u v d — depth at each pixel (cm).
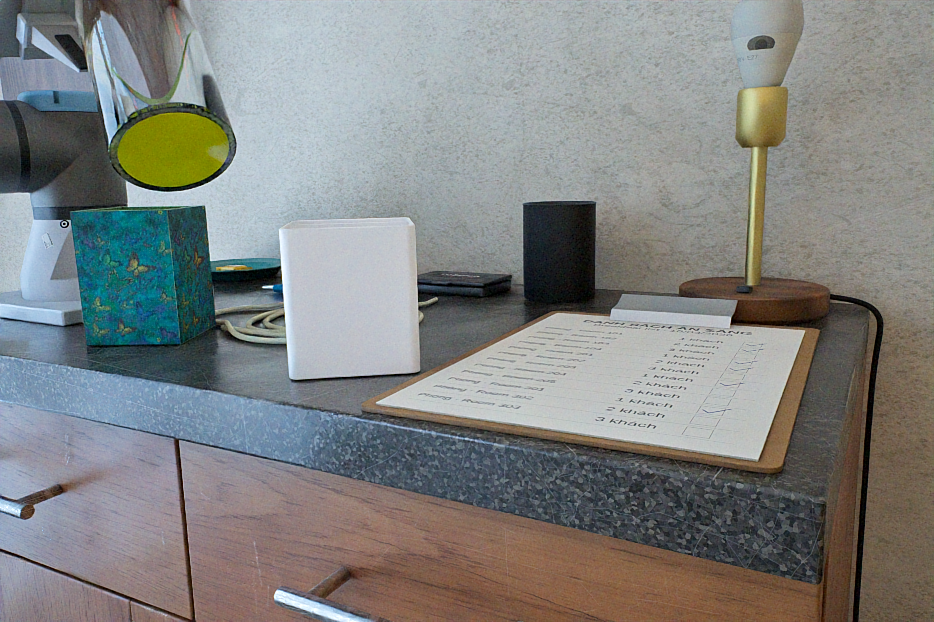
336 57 98.1
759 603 35.8
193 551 56.3
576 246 75.8
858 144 70.9
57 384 56.7
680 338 58.3
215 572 55.5
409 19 91.9
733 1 74.0
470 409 42.2
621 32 79.7
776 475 33.5
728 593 36.5
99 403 54.6
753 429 38.1
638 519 35.4
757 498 32.5
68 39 49.4
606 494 36.0
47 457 63.7
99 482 60.7
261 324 69.6
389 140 96.3
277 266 98.9
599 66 81.5
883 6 68.1
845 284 73.5
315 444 44.8
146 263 60.6
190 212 64.1
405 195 96.6
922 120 68.2
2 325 72.0
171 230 60.4
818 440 37.6
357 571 48.4
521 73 86.0
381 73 95.2
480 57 88.1
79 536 63.4
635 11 78.6
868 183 71.0
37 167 73.5
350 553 48.4
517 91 86.6
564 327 63.2
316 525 49.5
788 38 63.6
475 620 44.4
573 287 76.5
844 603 63.6
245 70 106.1
